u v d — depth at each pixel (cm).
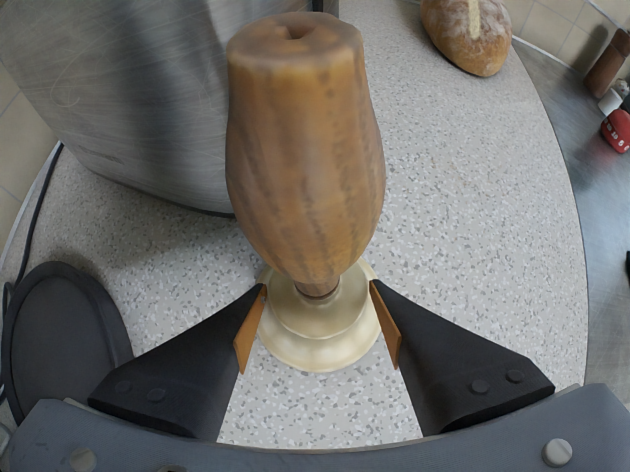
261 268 17.6
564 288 16.7
